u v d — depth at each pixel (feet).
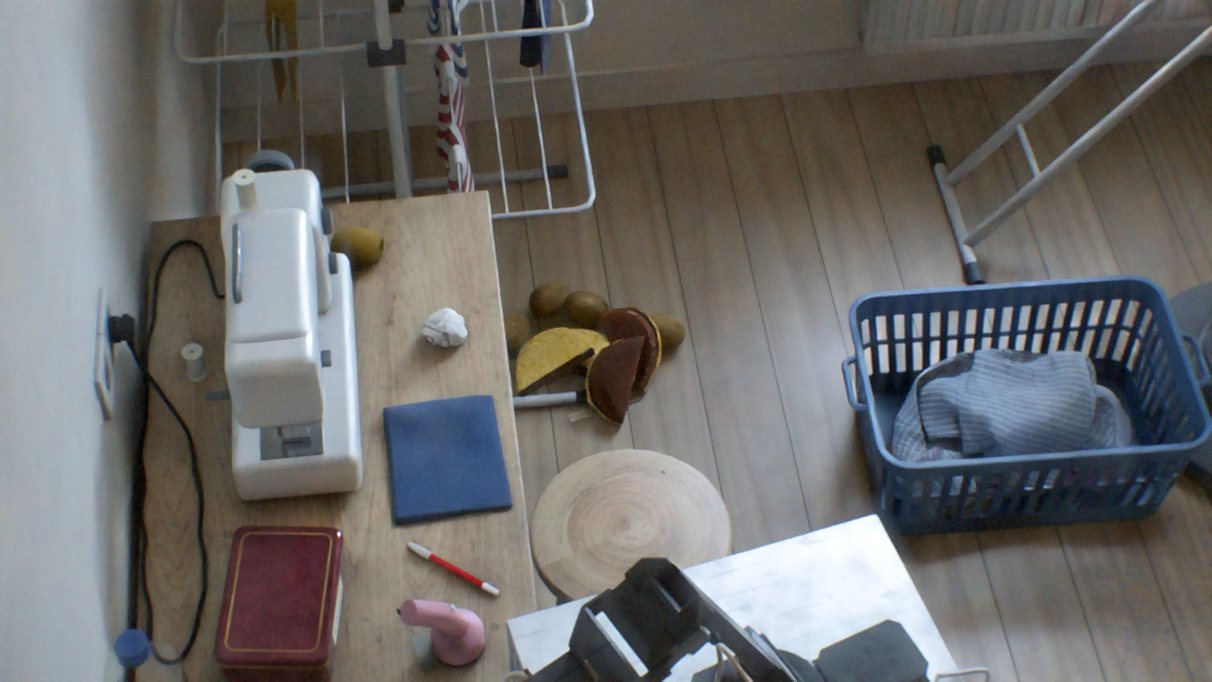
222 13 13.142
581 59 13.793
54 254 7.794
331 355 8.561
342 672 8.379
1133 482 11.402
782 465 12.079
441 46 12.084
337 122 13.927
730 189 13.583
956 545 11.685
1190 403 11.403
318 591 8.371
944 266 13.098
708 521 9.984
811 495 11.932
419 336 9.562
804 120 14.006
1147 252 13.149
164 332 9.605
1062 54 14.210
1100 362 12.371
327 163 13.808
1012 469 11.175
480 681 8.340
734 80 14.046
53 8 8.269
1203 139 13.819
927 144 13.832
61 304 7.839
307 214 8.915
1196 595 11.437
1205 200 13.444
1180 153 13.735
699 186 13.607
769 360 12.609
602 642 6.302
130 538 8.913
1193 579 11.507
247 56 10.112
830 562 7.985
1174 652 11.198
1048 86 12.922
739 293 12.976
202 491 8.973
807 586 7.913
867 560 7.988
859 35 13.576
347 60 13.565
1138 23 13.628
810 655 7.710
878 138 13.878
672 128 13.976
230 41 13.327
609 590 6.412
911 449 11.625
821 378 12.509
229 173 13.761
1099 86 14.180
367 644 8.465
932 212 13.414
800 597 7.881
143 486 8.992
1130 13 12.521
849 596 7.880
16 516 6.712
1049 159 13.718
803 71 14.055
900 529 11.671
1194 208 13.398
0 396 6.645
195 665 8.412
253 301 8.470
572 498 10.088
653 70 13.890
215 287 9.751
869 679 7.435
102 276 8.833
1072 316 12.083
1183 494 11.893
